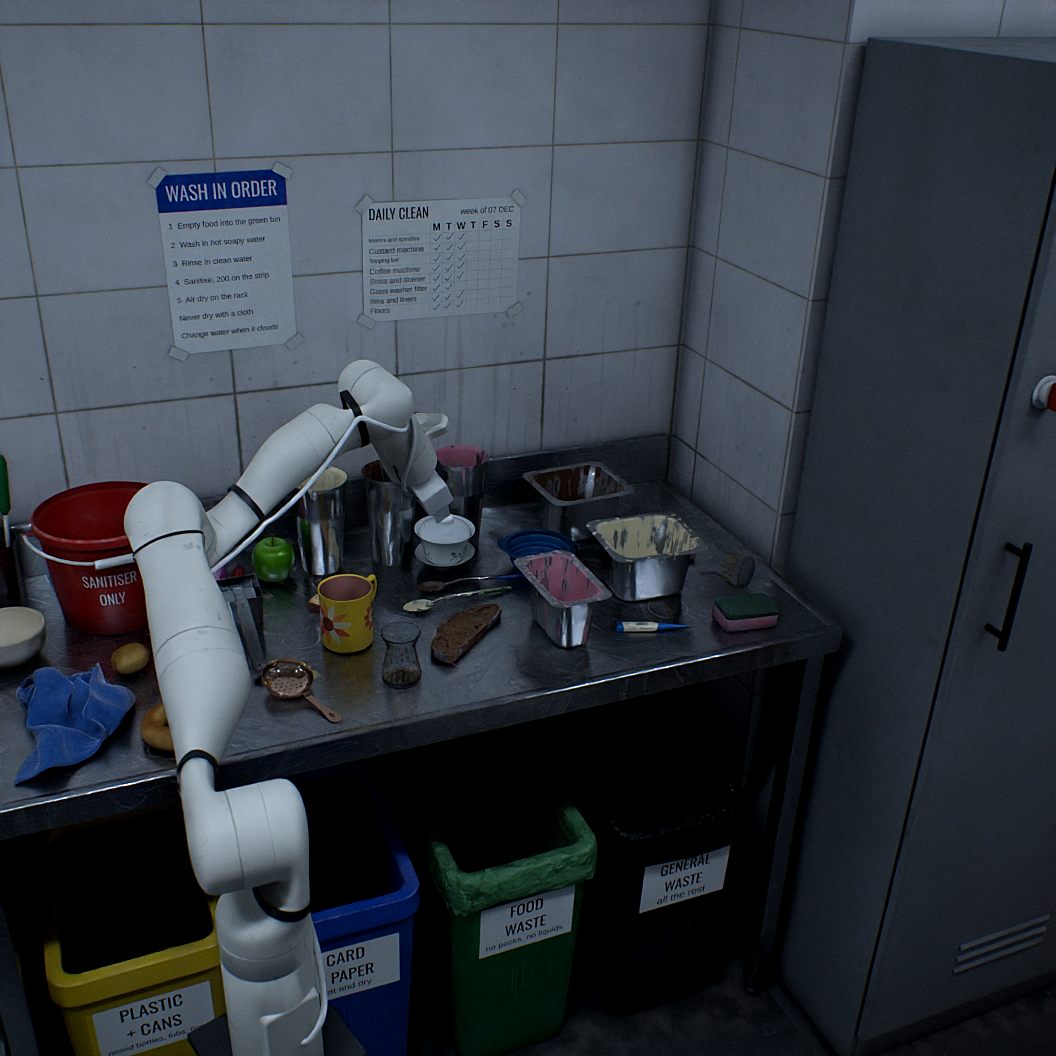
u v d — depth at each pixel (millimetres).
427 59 1910
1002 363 1583
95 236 1832
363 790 2241
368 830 2246
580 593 1898
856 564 1954
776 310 2026
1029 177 1492
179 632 1180
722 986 2377
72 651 1818
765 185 2001
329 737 1636
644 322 2290
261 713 1688
